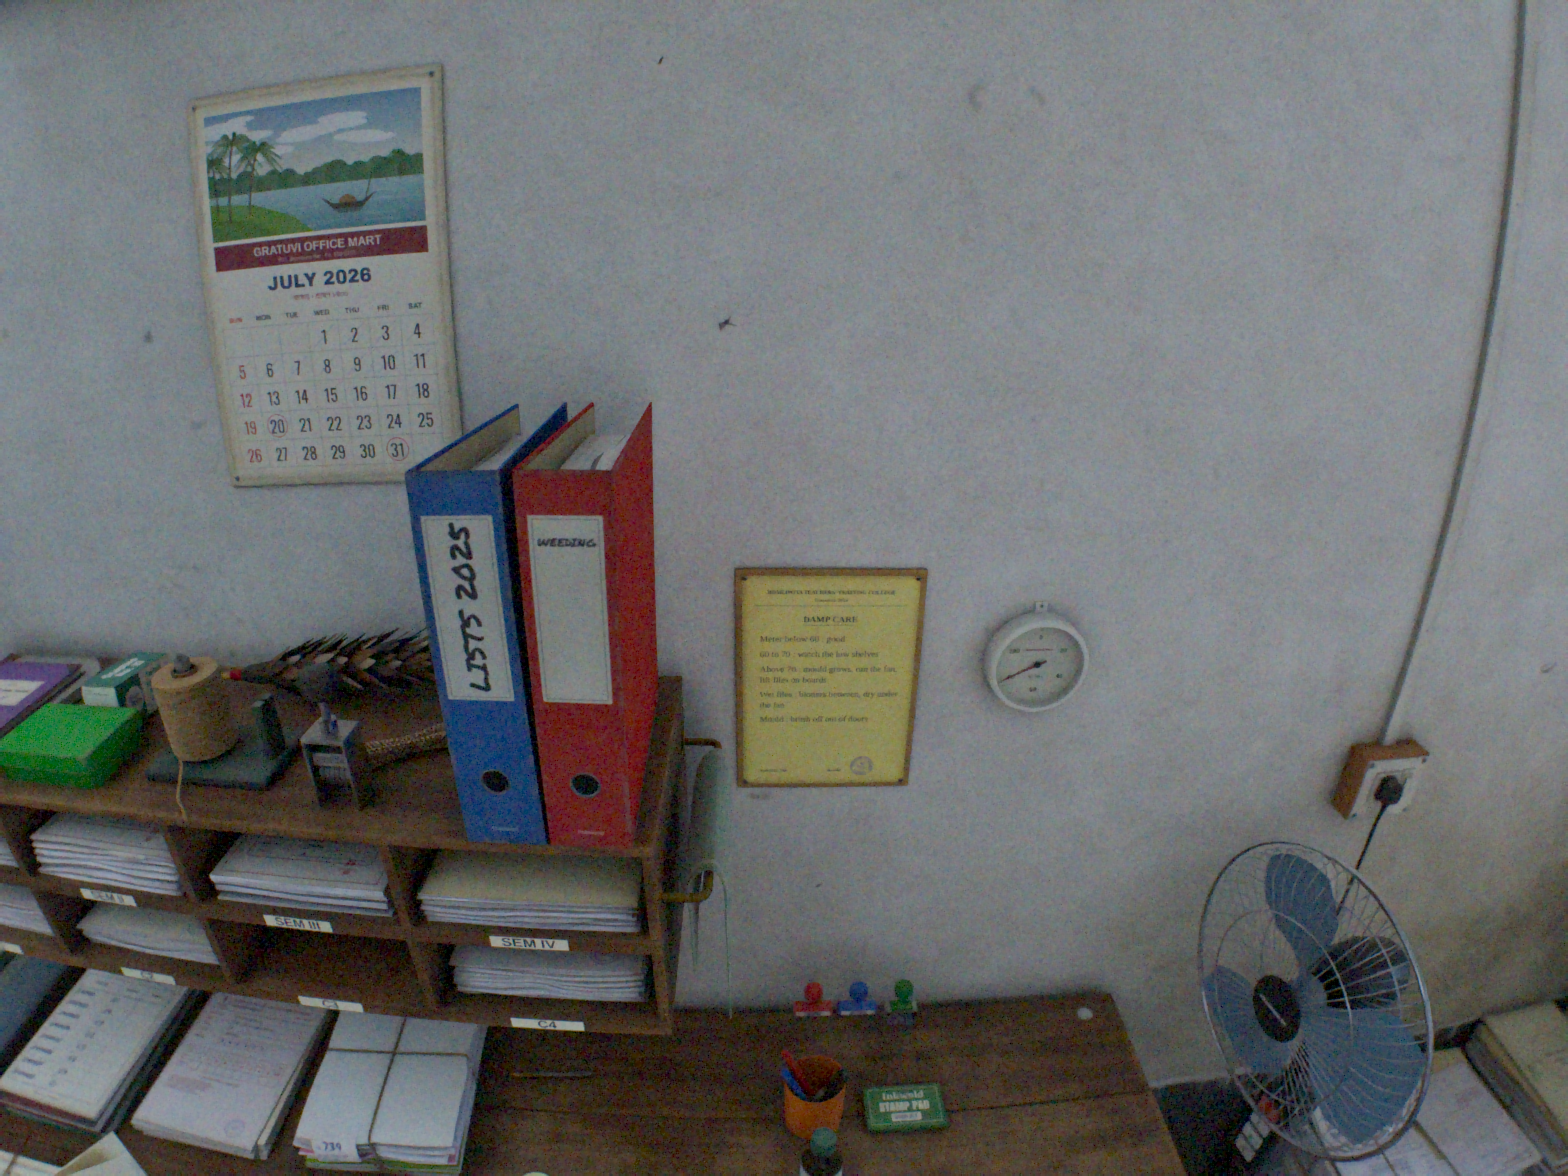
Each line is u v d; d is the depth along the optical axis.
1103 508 0.979
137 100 0.760
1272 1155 1.047
